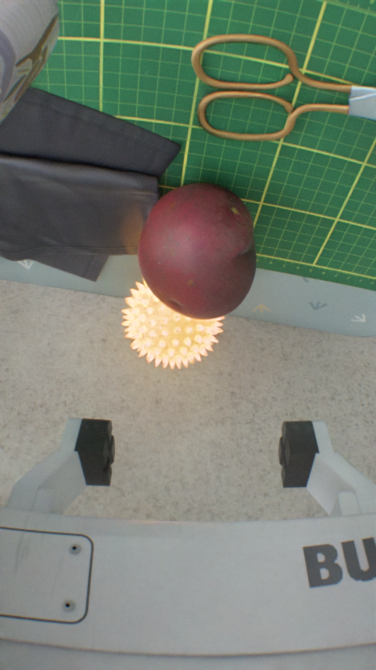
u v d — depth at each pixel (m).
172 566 0.102
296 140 0.242
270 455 0.387
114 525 0.112
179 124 0.242
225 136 0.243
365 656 0.082
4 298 0.427
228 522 0.114
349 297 0.367
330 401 0.418
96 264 0.360
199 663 0.083
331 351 0.443
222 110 0.231
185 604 0.093
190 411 0.398
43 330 0.416
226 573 0.100
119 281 0.384
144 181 0.270
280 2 0.171
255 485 0.373
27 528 0.108
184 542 0.107
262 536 0.109
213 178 0.275
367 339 0.456
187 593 0.095
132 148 0.259
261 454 0.387
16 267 0.380
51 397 0.387
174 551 0.105
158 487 0.363
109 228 0.319
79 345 0.414
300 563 0.102
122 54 0.204
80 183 0.272
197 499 0.362
